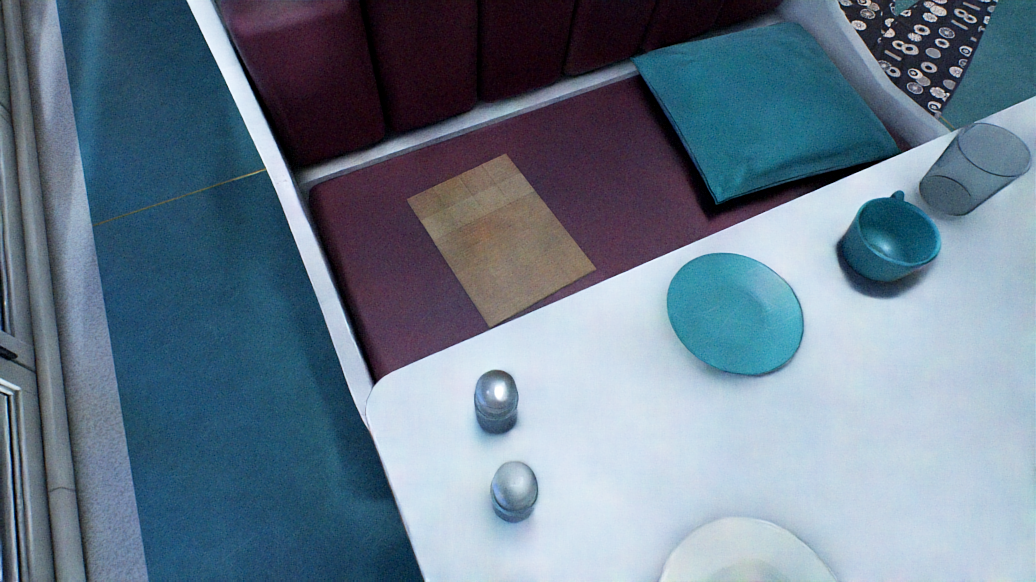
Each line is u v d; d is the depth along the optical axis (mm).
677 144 1145
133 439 1303
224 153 1706
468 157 1117
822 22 1266
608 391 607
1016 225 722
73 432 1308
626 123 1169
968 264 693
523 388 607
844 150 1040
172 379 1372
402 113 1074
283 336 1431
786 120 1037
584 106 1189
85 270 1508
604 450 578
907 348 638
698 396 607
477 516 546
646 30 1214
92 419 1323
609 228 1045
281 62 859
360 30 878
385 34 903
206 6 816
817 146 1030
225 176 1665
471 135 1146
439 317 953
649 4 1117
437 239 1021
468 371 615
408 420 588
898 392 614
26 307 1392
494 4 949
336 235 1026
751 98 1055
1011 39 2028
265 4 796
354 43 888
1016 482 572
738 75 1078
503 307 959
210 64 1883
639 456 576
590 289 666
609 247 1025
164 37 1940
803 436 589
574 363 622
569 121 1168
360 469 1282
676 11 1170
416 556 530
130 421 1322
